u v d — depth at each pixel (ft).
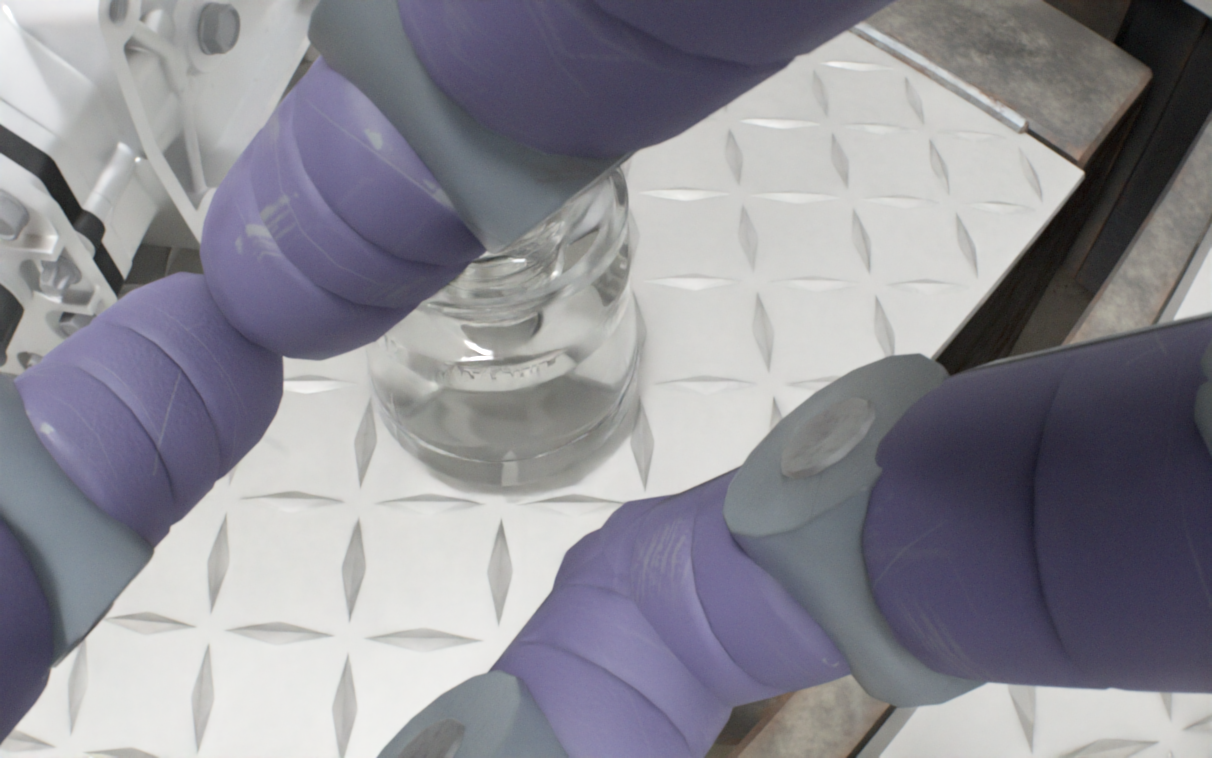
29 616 0.180
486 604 0.887
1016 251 1.162
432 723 0.245
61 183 0.763
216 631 0.854
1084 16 1.509
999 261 1.150
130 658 0.830
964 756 0.695
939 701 0.216
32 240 0.752
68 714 0.791
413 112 0.182
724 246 1.141
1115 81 1.386
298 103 0.203
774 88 1.311
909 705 0.223
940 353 1.072
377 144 0.190
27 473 0.200
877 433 0.211
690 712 0.241
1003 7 1.475
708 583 0.234
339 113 0.191
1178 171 1.118
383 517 0.931
